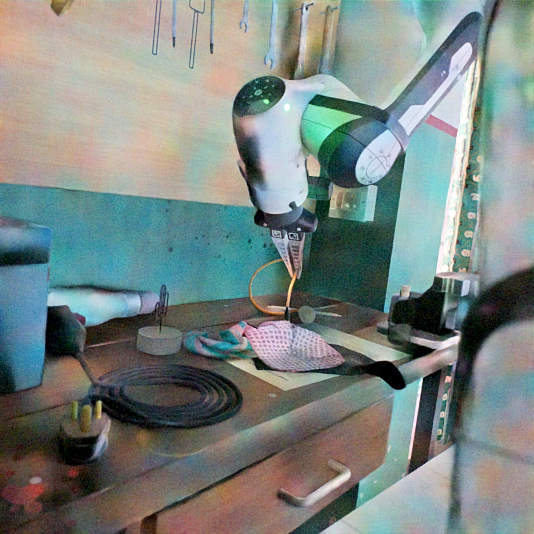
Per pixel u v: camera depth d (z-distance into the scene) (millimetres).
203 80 901
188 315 878
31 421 439
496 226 166
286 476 545
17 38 652
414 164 1142
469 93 2216
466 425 159
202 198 944
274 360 669
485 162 183
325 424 586
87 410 382
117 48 763
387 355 772
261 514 519
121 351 649
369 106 585
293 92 613
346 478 582
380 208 1142
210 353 659
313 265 1265
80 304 699
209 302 1002
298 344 727
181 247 943
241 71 970
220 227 1014
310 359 690
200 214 967
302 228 768
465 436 158
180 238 937
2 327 469
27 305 486
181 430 455
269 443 503
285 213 735
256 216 793
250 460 483
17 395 487
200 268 989
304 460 569
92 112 748
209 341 685
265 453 500
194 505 436
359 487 1186
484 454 143
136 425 454
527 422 129
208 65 905
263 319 913
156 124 838
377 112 579
